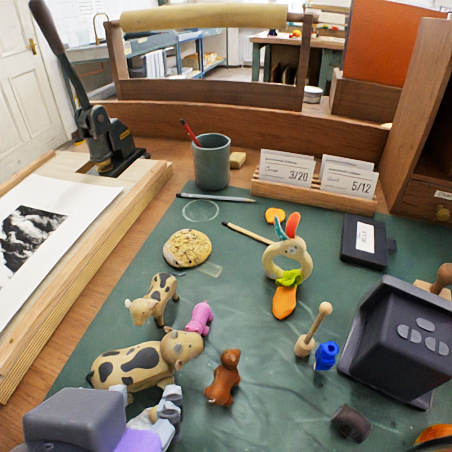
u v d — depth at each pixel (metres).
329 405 0.264
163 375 0.249
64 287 0.345
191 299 0.375
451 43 0.289
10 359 0.263
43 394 0.270
